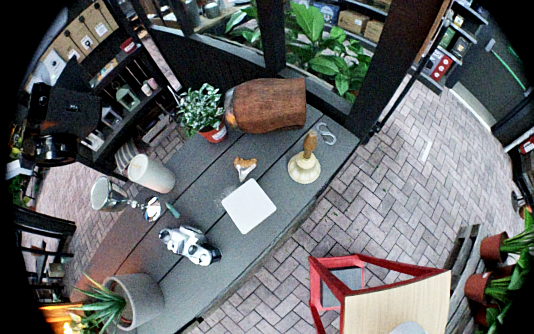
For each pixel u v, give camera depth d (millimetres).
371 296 351
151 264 363
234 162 429
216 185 425
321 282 952
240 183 421
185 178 439
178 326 303
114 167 1627
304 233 1269
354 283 897
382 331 308
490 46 697
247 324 1051
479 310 543
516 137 976
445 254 1050
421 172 1340
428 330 275
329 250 1211
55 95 55
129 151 1474
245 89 328
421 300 320
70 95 69
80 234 1387
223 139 468
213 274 350
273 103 325
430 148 1410
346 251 1192
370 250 1172
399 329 290
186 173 444
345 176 1395
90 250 1310
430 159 1370
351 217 1276
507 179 1130
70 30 412
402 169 1368
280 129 457
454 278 806
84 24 489
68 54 533
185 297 332
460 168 1297
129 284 262
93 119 97
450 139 1424
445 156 1365
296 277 1161
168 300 329
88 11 435
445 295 306
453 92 1670
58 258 1178
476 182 1215
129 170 331
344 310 351
